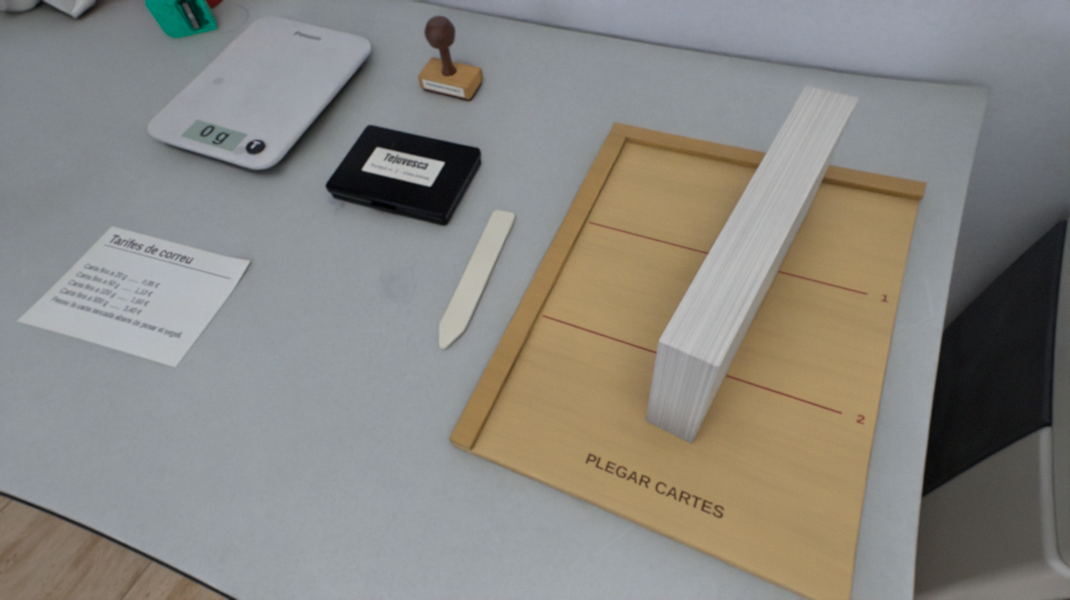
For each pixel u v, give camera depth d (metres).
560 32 0.682
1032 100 0.577
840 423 0.412
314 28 0.693
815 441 0.407
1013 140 0.608
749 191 0.382
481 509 0.415
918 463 0.404
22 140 0.665
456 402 0.459
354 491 0.431
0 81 0.716
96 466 0.463
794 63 0.622
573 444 0.422
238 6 0.768
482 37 0.692
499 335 0.486
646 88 0.620
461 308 0.498
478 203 0.563
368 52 0.665
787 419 0.417
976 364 0.651
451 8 0.740
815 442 0.407
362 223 0.564
